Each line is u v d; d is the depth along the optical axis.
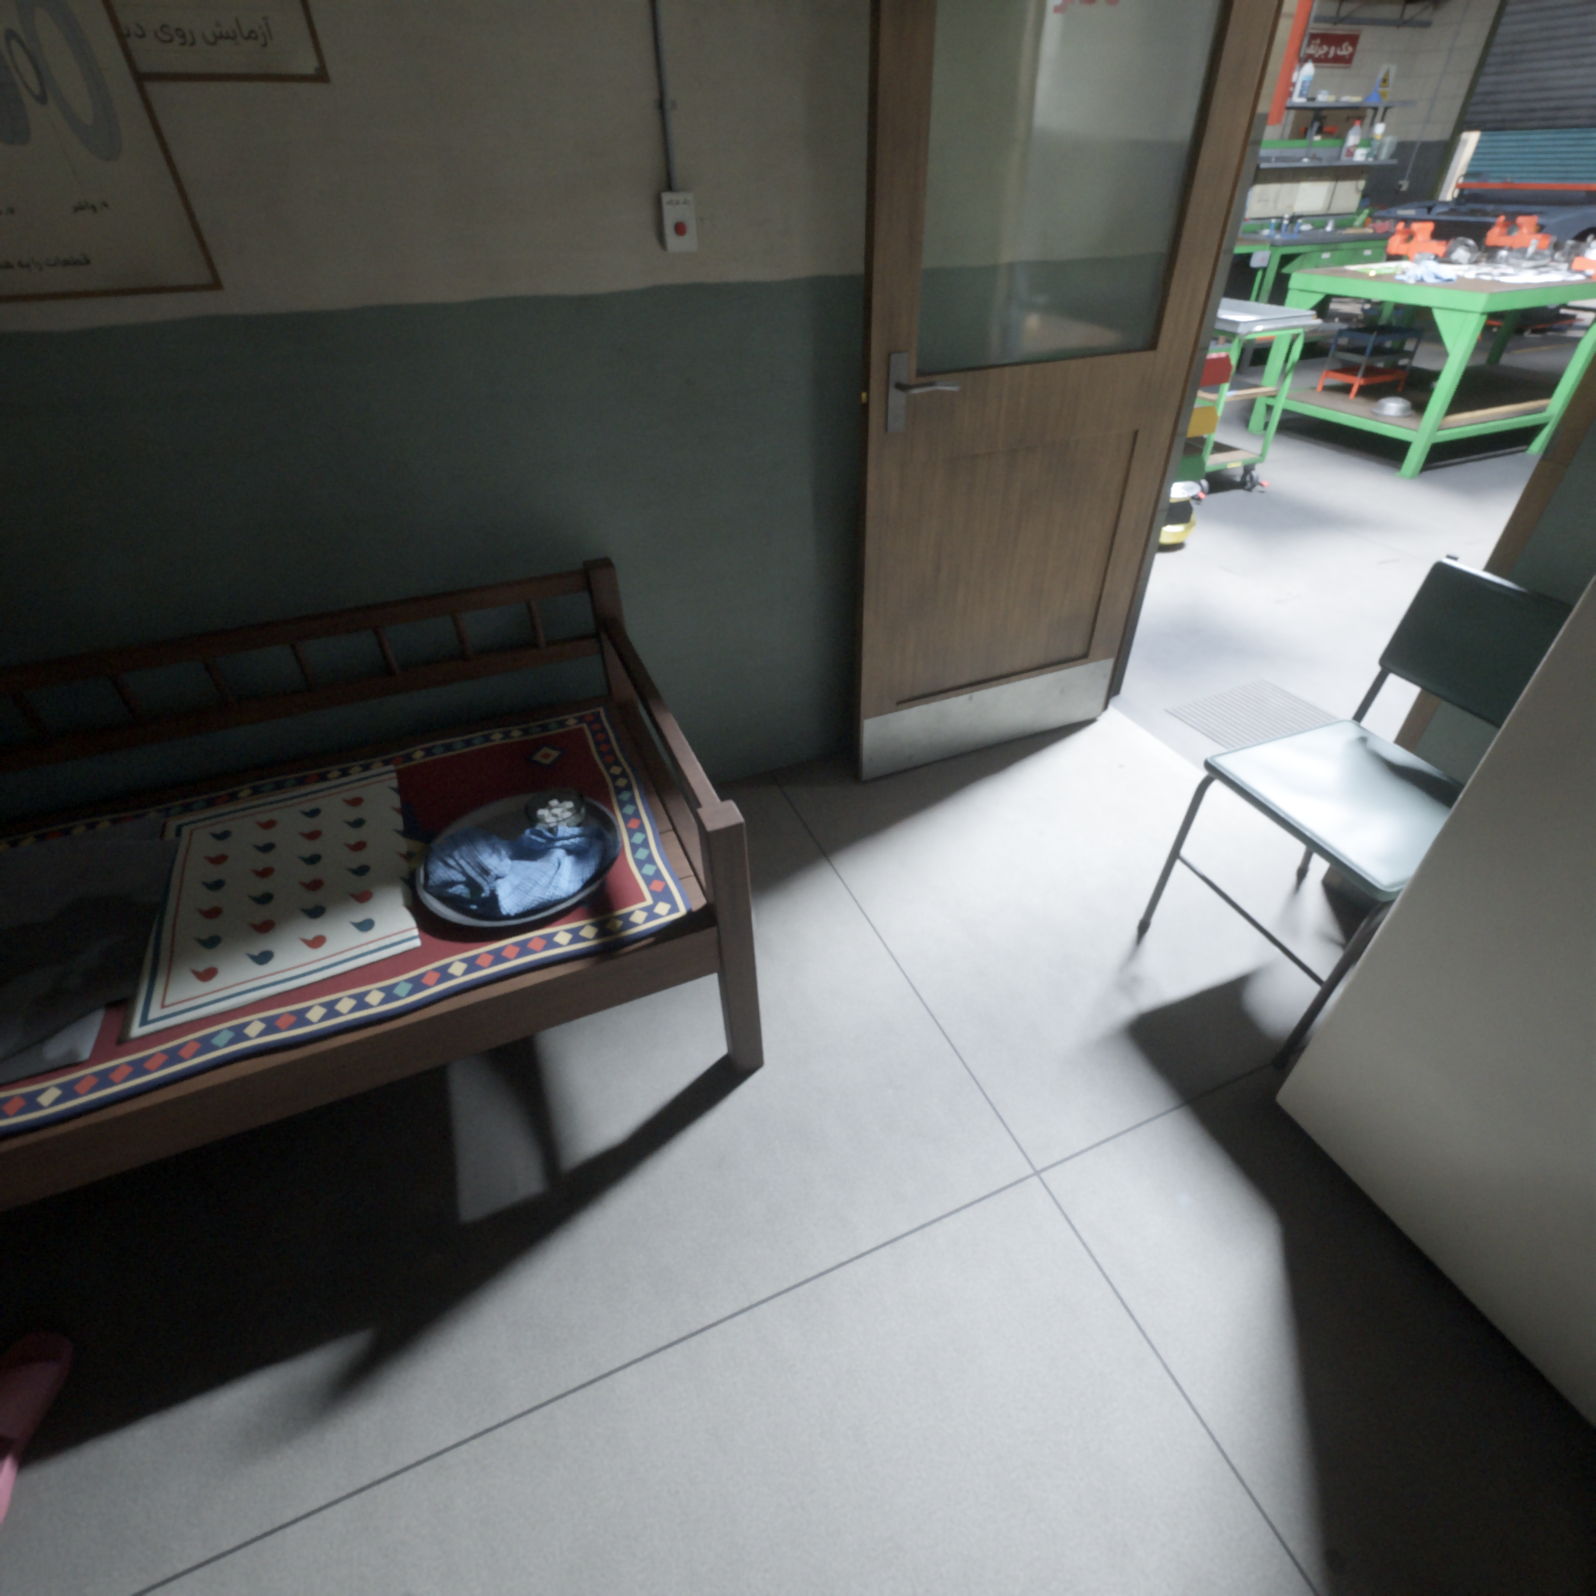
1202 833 2.100
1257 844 2.063
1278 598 3.196
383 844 1.463
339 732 1.799
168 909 1.341
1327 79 8.587
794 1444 1.114
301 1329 1.235
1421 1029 1.159
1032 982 1.731
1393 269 4.498
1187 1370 1.174
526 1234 1.340
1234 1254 1.297
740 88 1.433
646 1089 1.546
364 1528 1.053
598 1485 1.083
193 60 1.165
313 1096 1.183
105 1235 1.350
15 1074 1.097
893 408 1.688
